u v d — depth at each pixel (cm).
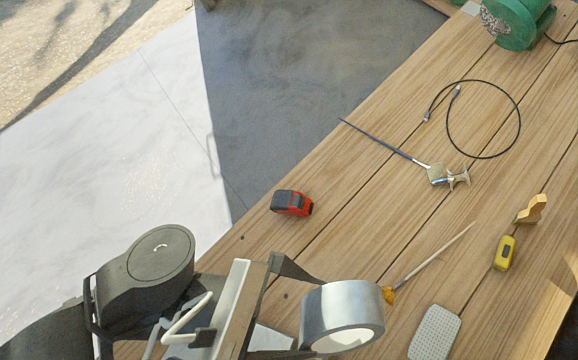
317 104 192.2
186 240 32.6
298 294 66.3
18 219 151.8
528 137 89.0
